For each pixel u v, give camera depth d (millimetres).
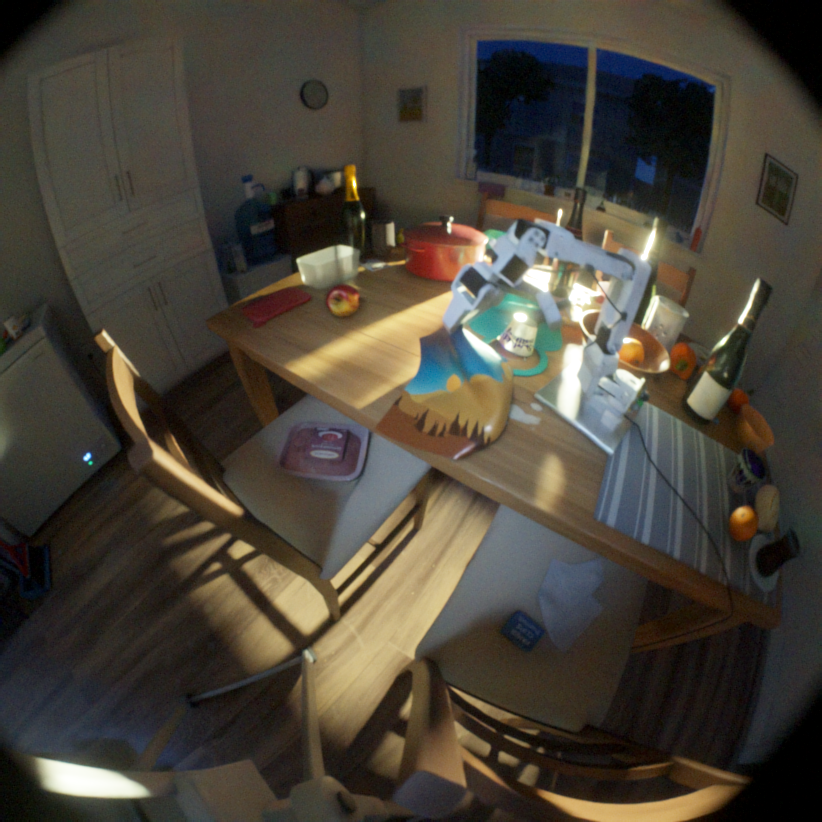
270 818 124
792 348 905
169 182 1045
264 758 470
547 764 137
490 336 625
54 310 1038
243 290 1798
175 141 937
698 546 271
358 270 899
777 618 132
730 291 1218
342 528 621
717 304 1343
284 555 420
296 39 1209
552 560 543
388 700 658
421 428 449
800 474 653
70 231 745
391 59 1599
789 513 654
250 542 341
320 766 260
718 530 278
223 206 1706
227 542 1027
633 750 148
